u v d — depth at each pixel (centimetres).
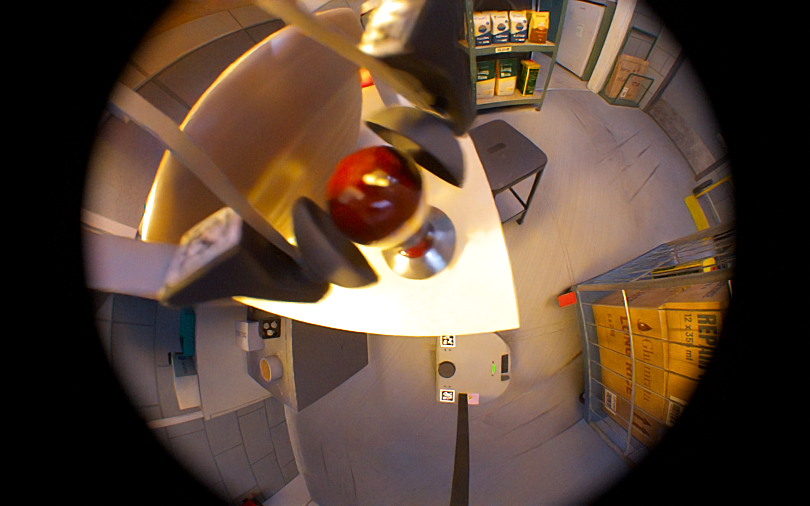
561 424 31.2
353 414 63.0
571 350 45.8
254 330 40.4
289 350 37.7
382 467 43.5
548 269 63.5
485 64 76.7
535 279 64.4
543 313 57.6
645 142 51.8
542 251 67.3
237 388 32.8
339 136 8.5
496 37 55.0
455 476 13.0
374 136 18.7
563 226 66.7
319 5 44.1
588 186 66.5
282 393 32.5
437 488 30.6
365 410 62.9
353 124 9.8
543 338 53.4
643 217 46.0
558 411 35.3
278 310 14.3
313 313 12.7
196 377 20.7
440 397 46.6
